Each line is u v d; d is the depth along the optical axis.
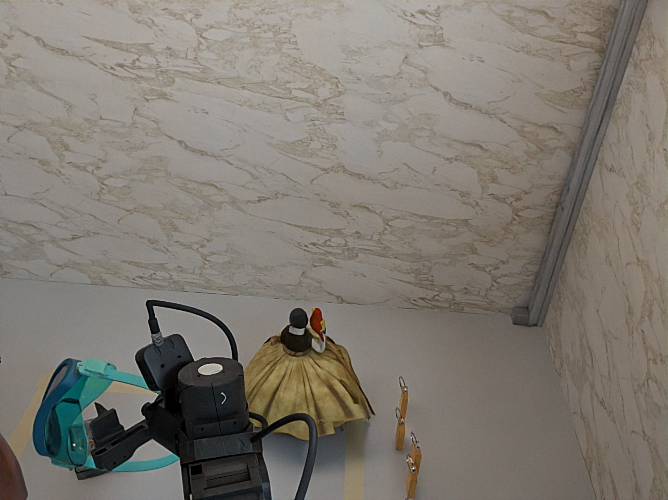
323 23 1.030
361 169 1.176
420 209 1.219
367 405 1.134
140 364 0.655
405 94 1.091
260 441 0.604
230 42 1.054
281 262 1.305
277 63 1.071
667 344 0.831
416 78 1.074
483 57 1.049
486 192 1.191
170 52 1.068
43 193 1.238
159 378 0.640
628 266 0.958
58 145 1.177
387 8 1.012
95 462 0.656
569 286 1.193
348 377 1.052
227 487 0.539
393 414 1.121
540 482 1.025
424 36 1.034
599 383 1.029
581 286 1.135
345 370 1.057
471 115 1.107
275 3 1.016
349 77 1.078
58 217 1.268
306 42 1.048
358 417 1.001
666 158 0.870
